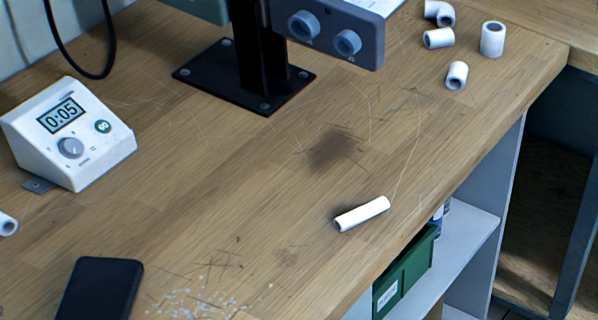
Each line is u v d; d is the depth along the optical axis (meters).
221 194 1.162
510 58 1.419
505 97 1.357
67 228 1.097
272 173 1.197
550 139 2.456
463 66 1.349
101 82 1.269
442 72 1.376
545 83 1.429
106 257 1.041
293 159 1.218
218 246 1.107
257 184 1.181
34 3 1.238
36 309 1.018
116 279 1.022
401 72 1.364
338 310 1.084
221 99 1.277
